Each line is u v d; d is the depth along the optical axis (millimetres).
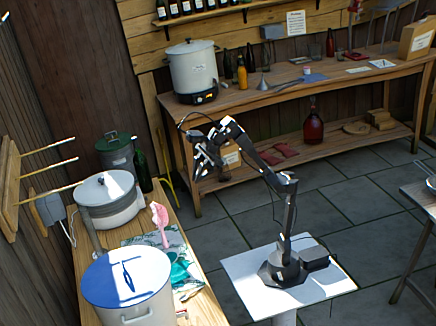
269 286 1804
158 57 3268
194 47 2834
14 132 2023
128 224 2200
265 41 3296
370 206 3185
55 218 1901
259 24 3189
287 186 1505
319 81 2948
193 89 3007
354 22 3259
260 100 3038
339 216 3189
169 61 2936
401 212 3067
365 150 3747
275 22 3190
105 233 2196
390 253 2803
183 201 3849
